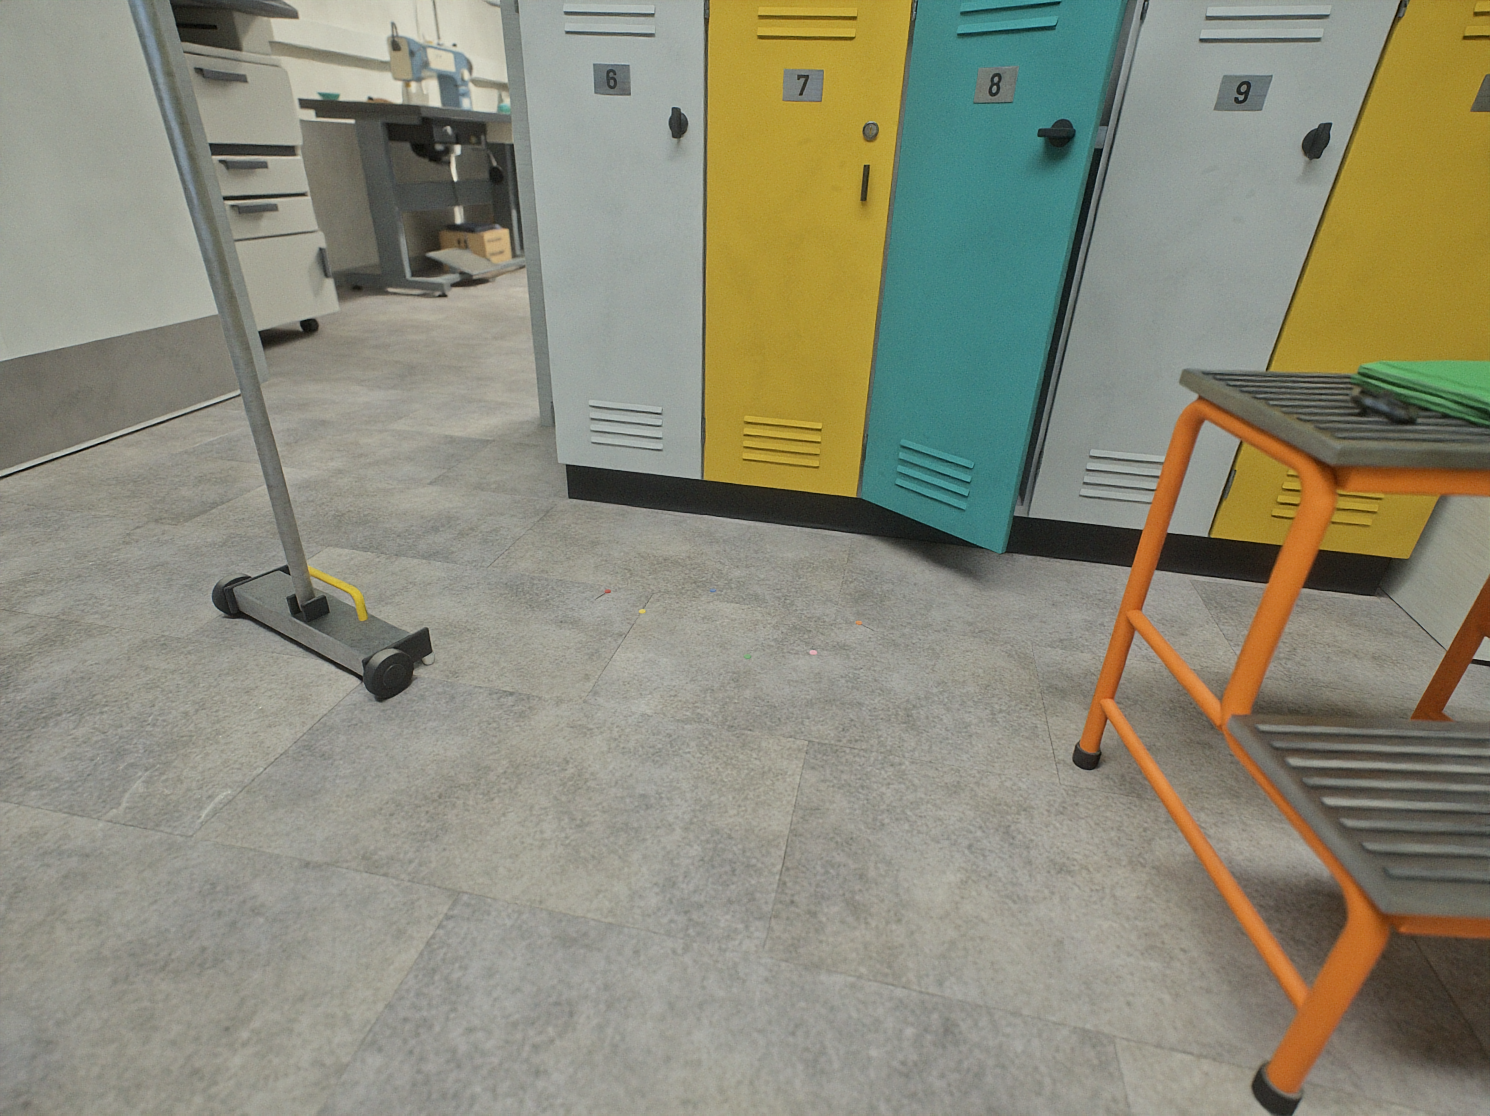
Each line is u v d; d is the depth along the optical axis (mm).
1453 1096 649
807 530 1544
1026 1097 629
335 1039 650
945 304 1203
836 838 853
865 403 1367
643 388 1439
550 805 880
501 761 940
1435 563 1288
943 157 1137
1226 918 785
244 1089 616
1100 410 1292
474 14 4549
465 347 2777
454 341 2851
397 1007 674
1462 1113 638
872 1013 683
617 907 767
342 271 3748
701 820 868
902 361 1291
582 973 706
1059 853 848
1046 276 1078
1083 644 1216
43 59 1608
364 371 2444
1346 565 1373
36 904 754
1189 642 1233
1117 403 1282
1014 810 900
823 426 1401
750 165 1236
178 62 1936
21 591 1240
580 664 1119
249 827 840
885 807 896
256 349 2253
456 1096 615
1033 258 1084
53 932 729
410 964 709
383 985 691
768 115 1201
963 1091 631
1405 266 1125
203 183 858
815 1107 616
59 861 797
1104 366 1261
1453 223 1093
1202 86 1080
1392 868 530
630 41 1196
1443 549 1275
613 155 1272
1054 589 1368
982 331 1171
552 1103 612
